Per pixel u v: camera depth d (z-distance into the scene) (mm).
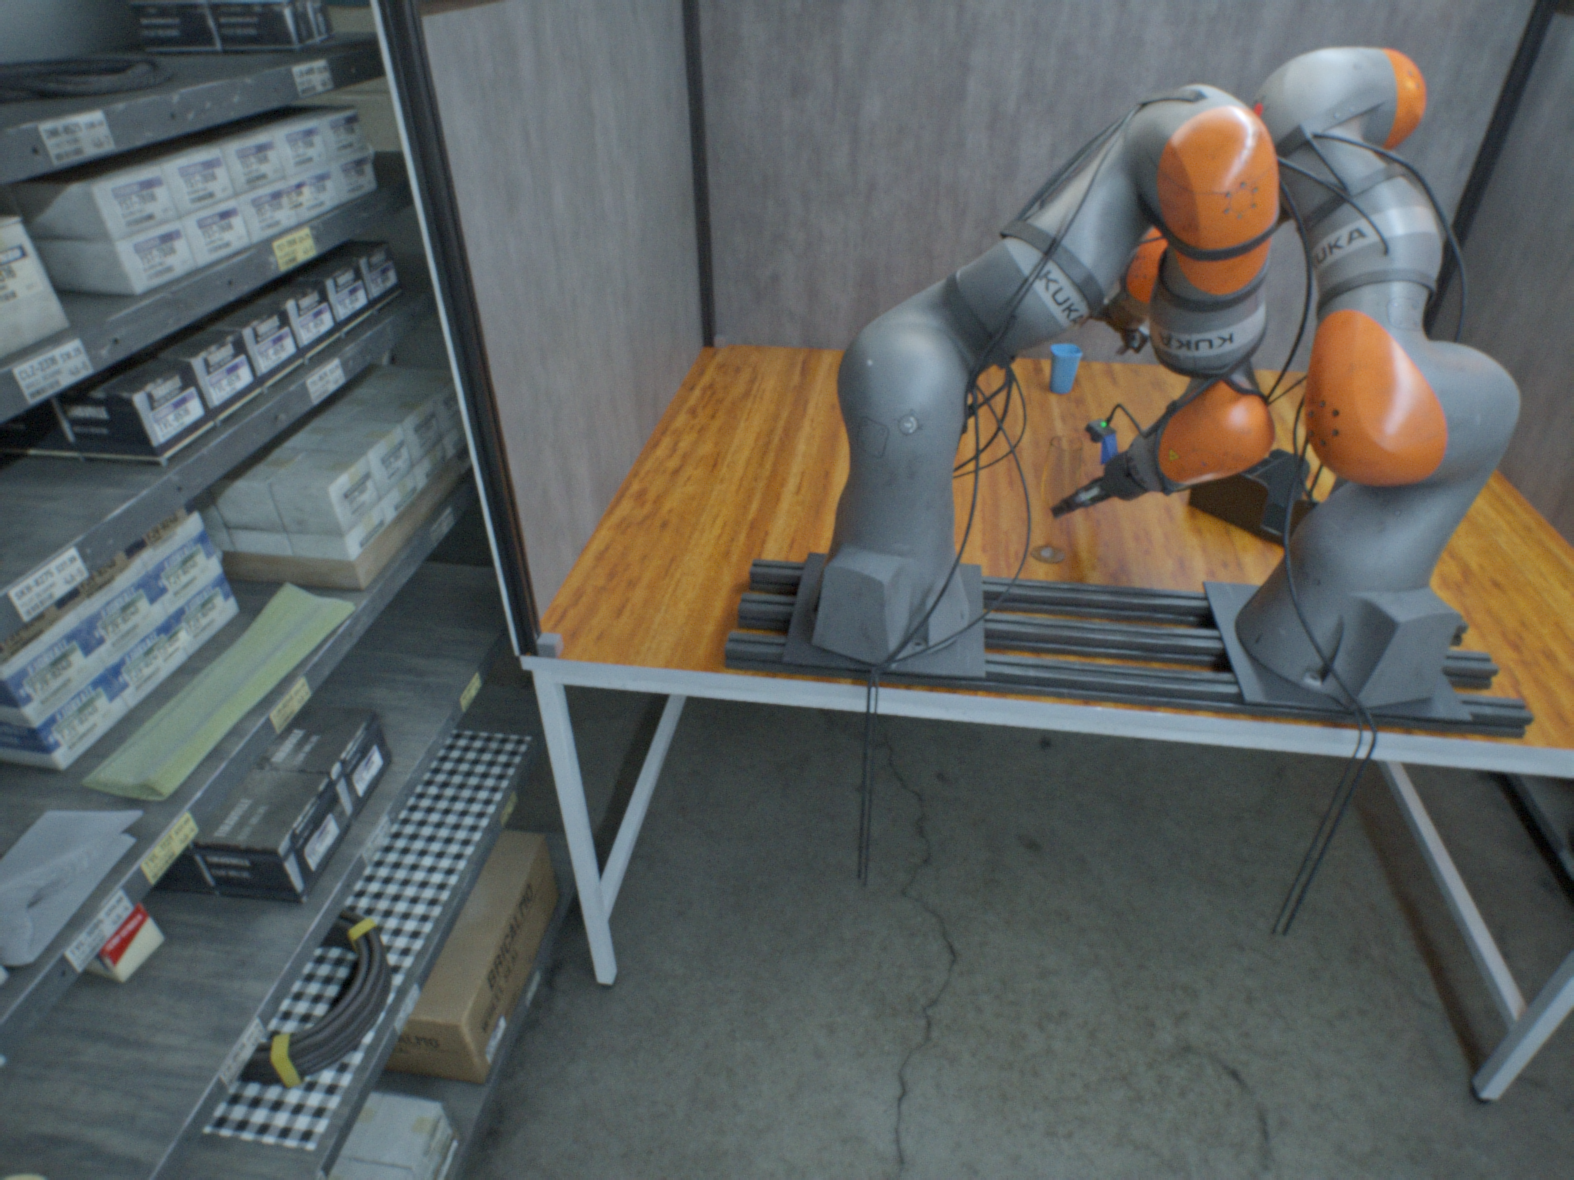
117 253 808
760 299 2408
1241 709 1323
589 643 1466
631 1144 1705
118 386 844
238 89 905
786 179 2236
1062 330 1155
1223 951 2017
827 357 2412
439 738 1403
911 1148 1697
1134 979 1965
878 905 2115
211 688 1044
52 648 925
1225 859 2213
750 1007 1918
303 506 1146
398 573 1255
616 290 1756
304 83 996
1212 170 996
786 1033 1873
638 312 1899
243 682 1031
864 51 2064
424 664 1521
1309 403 1180
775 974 1978
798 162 2211
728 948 2028
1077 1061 1825
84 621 957
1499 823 2297
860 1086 1788
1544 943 2029
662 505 1809
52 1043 1011
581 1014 1907
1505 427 1118
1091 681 1332
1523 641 1460
